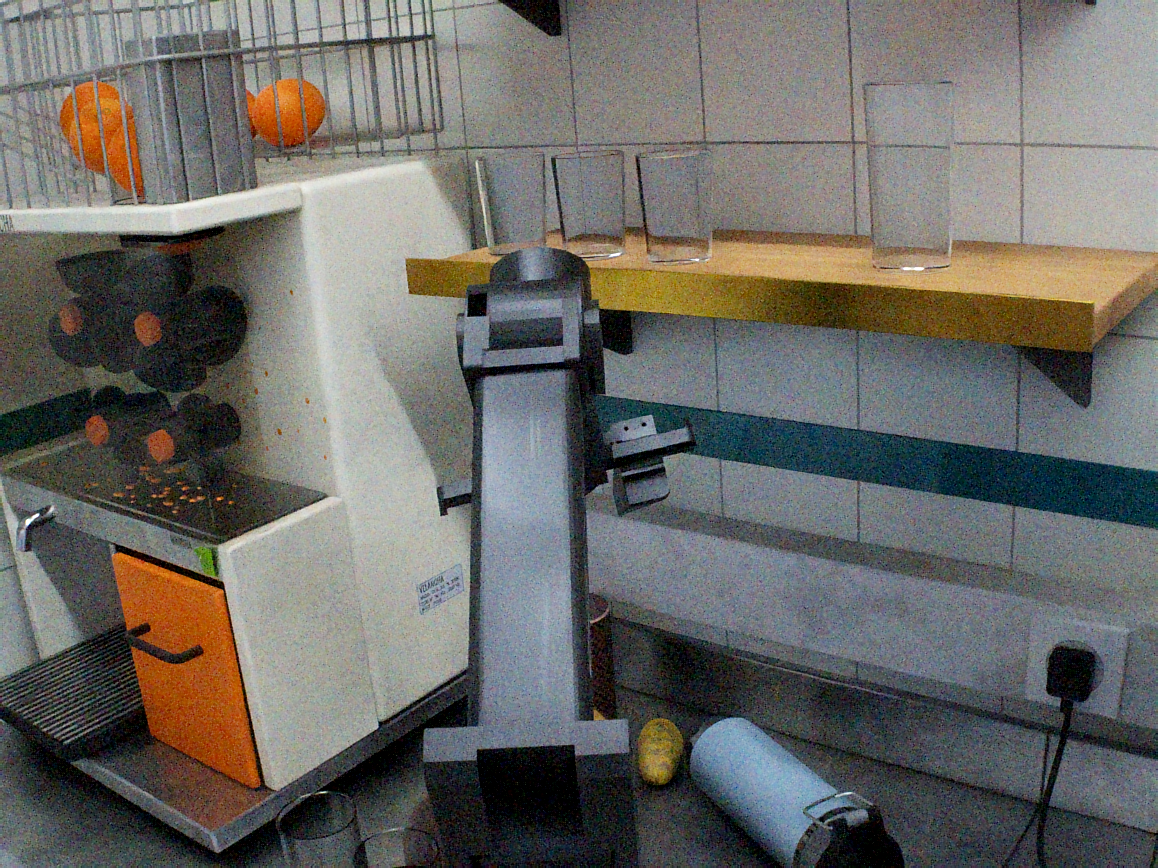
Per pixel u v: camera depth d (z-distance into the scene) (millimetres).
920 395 1041
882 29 963
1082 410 953
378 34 1307
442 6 1240
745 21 1037
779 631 1141
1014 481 1005
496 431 574
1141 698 932
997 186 944
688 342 1176
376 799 1167
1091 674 931
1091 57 866
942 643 1035
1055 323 708
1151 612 926
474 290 620
